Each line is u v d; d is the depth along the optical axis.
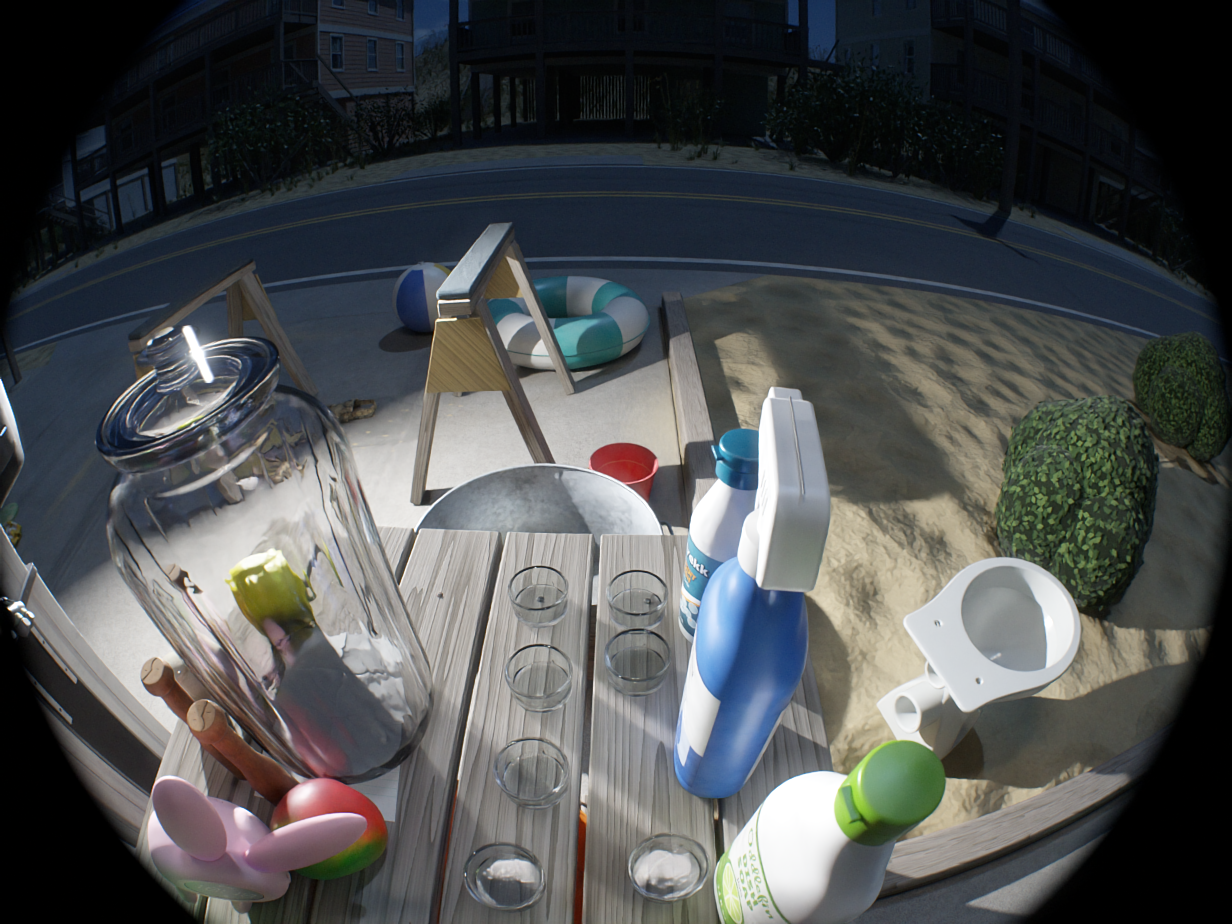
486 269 1.565
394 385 2.485
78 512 1.681
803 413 0.248
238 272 1.960
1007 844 0.730
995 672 0.817
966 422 2.240
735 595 0.264
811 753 0.369
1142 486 1.112
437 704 0.409
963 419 2.260
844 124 10.128
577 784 0.358
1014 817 0.780
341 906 0.253
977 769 0.985
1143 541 1.091
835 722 1.168
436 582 0.517
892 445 2.091
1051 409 1.537
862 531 1.704
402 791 0.342
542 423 2.212
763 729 0.274
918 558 1.592
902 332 3.038
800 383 2.483
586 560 0.544
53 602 0.457
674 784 0.357
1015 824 0.764
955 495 1.831
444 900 0.273
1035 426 1.557
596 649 0.460
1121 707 0.985
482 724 0.397
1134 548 1.082
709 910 0.272
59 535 1.545
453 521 1.455
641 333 2.613
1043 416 1.535
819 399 2.370
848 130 10.597
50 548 1.471
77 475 1.904
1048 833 0.769
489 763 0.369
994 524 1.693
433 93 28.018
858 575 1.553
